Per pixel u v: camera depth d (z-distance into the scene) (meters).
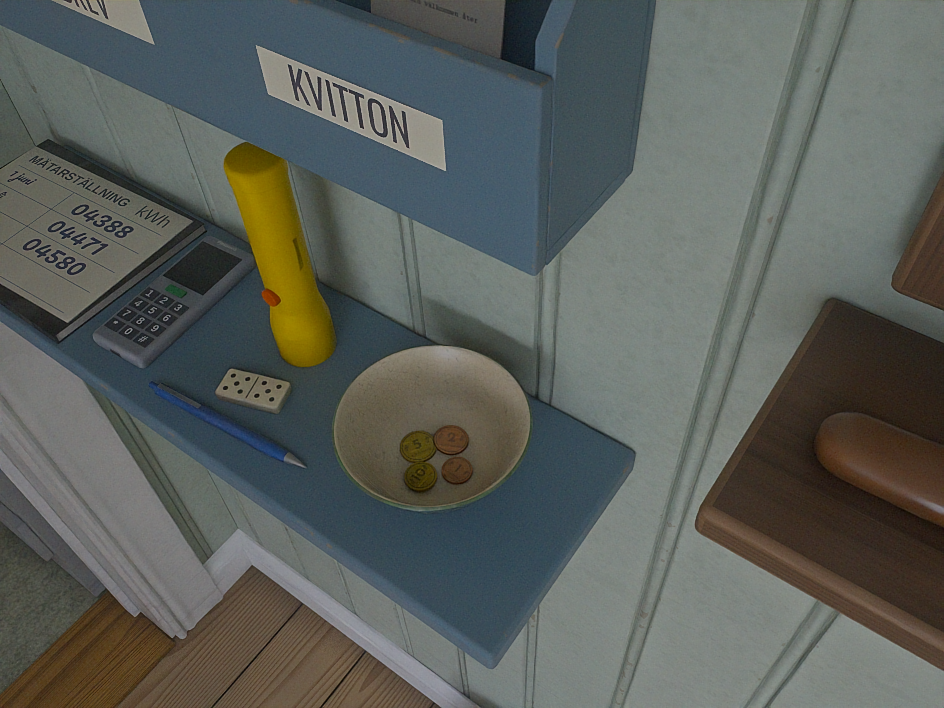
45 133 0.794
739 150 0.347
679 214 0.389
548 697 1.006
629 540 0.625
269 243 0.507
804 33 0.303
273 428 0.561
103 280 0.643
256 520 1.322
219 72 0.388
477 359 0.530
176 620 1.387
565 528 0.505
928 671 0.507
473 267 0.516
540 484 0.526
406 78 0.314
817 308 0.377
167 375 0.594
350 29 0.315
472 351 0.530
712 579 0.590
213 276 0.636
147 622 1.440
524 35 0.365
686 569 0.603
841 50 0.296
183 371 0.595
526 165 0.306
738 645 0.631
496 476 0.500
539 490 0.523
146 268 0.655
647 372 0.481
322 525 0.513
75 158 0.746
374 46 0.313
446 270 0.537
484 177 0.324
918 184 0.311
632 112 0.354
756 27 0.308
